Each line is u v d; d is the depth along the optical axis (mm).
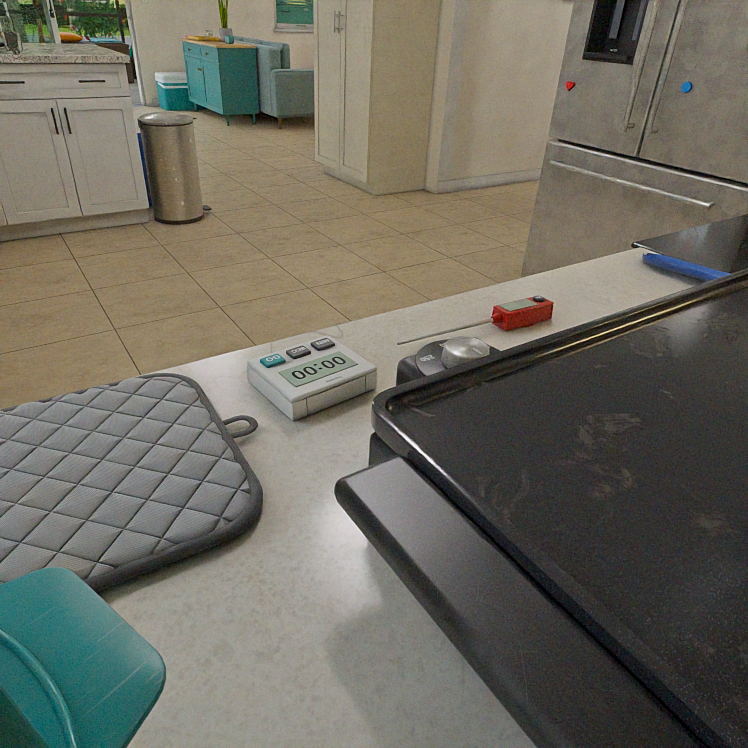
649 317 467
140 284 2794
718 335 448
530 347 399
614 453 319
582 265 725
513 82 4340
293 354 463
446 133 4223
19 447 372
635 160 2218
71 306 2564
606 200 2354
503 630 220
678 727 192
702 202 1986
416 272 3077
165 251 3175
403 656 275
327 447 403
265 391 446
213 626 284
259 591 302
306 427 421
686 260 761
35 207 3148
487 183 4670
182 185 3456
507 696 203
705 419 351
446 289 2904
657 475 305
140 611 289
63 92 2967
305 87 6341
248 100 6464
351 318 2585
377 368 495
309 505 355
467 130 4316
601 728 191
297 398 416
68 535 313
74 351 2242
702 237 847
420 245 3438
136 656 162
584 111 2331
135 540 312
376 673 267
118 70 3053
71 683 154
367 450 402
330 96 4331
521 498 286
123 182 3332
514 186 4741
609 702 198
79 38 8812
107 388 433
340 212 3925
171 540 315
